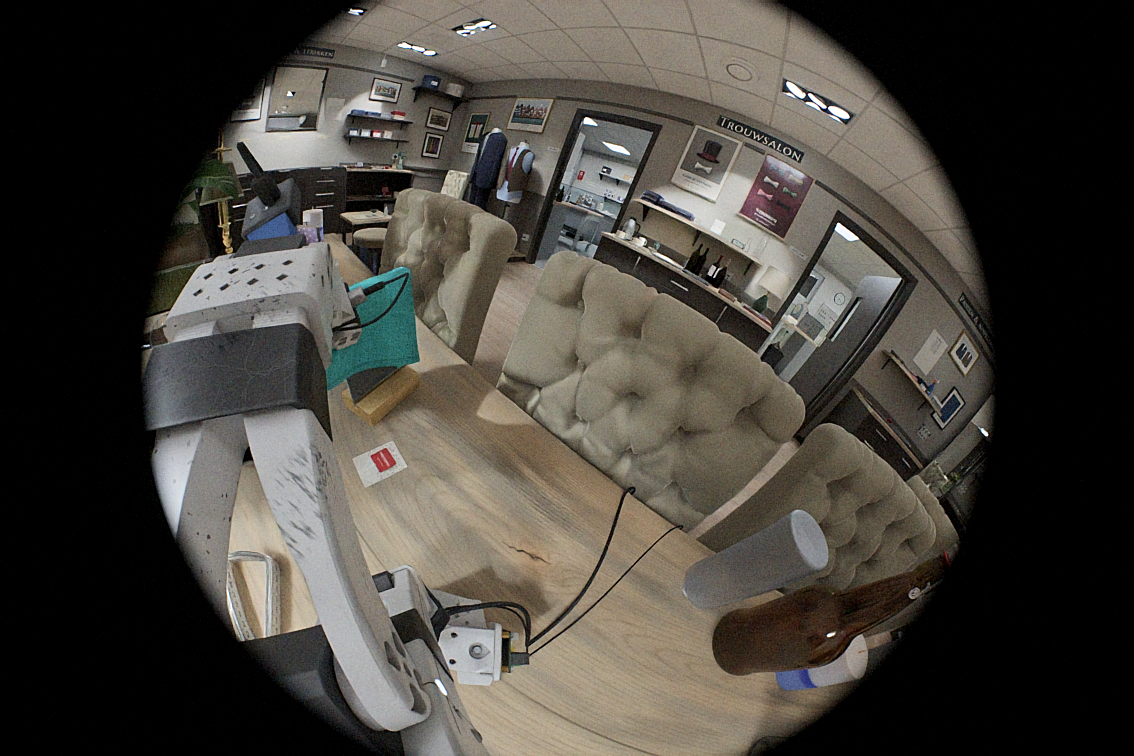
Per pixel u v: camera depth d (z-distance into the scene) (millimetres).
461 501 270
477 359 1637
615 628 205
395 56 1546
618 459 487
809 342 3278
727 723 109
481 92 2683
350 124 1879
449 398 379
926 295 1075
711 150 1827
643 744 98
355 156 2259
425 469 282
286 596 109
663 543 305
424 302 678
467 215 499
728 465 360
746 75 922
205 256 200
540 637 177
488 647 122
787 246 1836
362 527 200
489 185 2907
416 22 923
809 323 3461
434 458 298
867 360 1673
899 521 236
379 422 301
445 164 3481
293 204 85
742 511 440
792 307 5099
